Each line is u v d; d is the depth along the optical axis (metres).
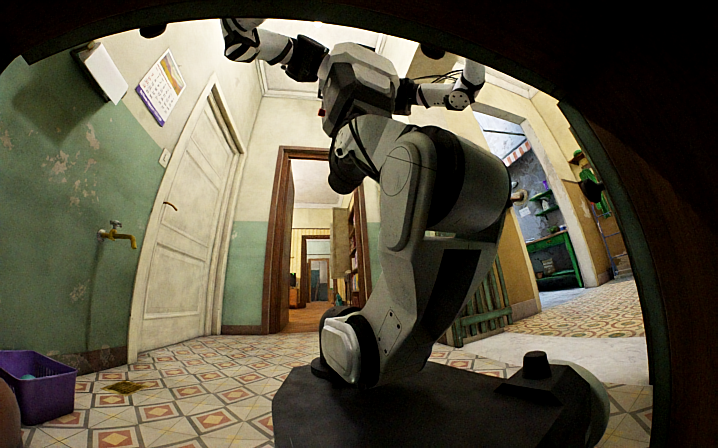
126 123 0.706
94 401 0.280
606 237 2.064
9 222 0.200
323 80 0.662
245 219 2.219
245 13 0.126
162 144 1.009
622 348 0.447
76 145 0.453
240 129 2.287
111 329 0.590
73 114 0.412
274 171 2.541
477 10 0.125
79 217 0.492
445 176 0.215
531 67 0.167
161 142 0.997
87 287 0.505
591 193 0.183
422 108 1.909
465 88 0.595
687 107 0.065
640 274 0.118
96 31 0.087
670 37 0.059
